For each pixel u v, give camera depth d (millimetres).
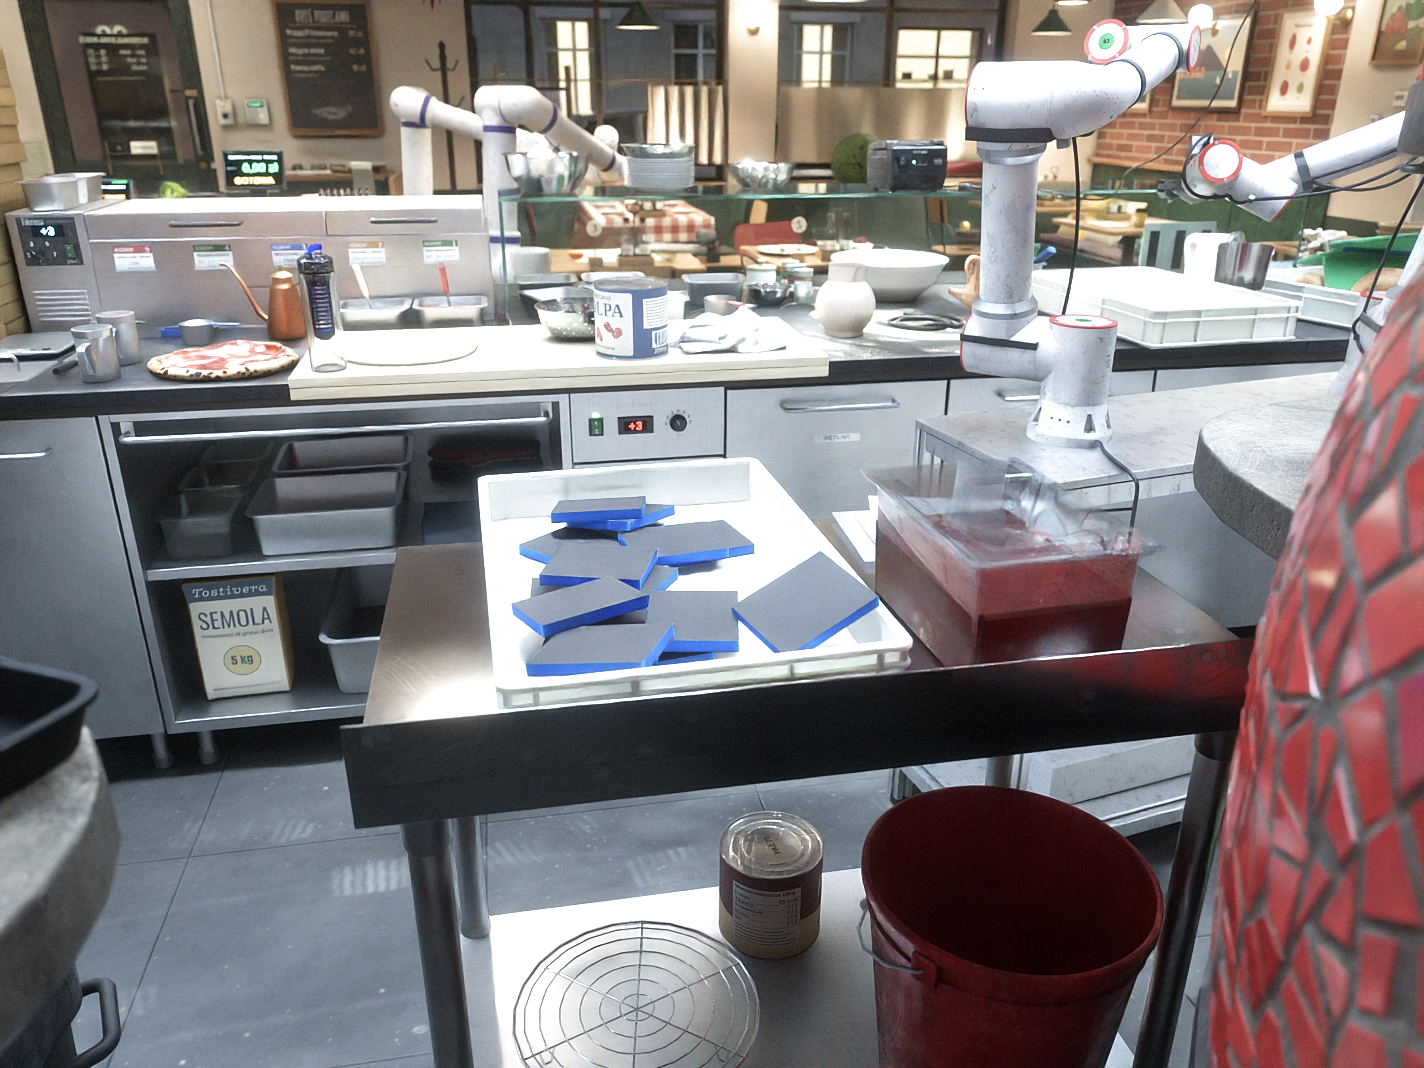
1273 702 599
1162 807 2161
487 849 2249
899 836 1396
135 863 2205
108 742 2617
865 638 1149
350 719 2717
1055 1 3003
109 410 2119
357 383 2141
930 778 2251
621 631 1087
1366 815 457
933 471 2099
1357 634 492
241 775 2492
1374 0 5647
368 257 2670
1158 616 1265
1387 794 442
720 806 2388
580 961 1594
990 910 1472
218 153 7206
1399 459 509
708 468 1558
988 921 1477
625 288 2201
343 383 2136
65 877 556
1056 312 2827
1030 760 2157
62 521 2198
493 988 1546
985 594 1049
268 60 7062
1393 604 465
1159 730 1093
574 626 1114
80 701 619
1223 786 1180
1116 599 1090
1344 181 5931
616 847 2257
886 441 2485
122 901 2101
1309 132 6159
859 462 2492
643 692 996
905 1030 1258
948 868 1453
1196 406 2174
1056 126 1714
